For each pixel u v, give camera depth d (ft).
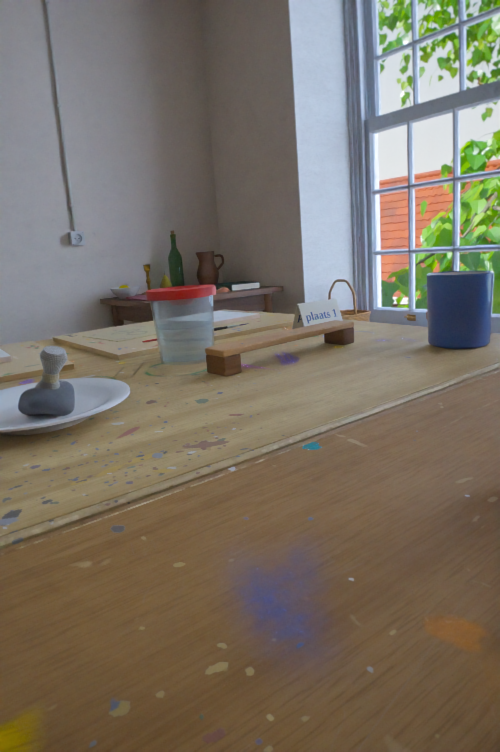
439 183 7.054
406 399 1.441
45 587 0.702
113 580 0.710
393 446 1.108
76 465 1.133
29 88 7.155
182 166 8.790
